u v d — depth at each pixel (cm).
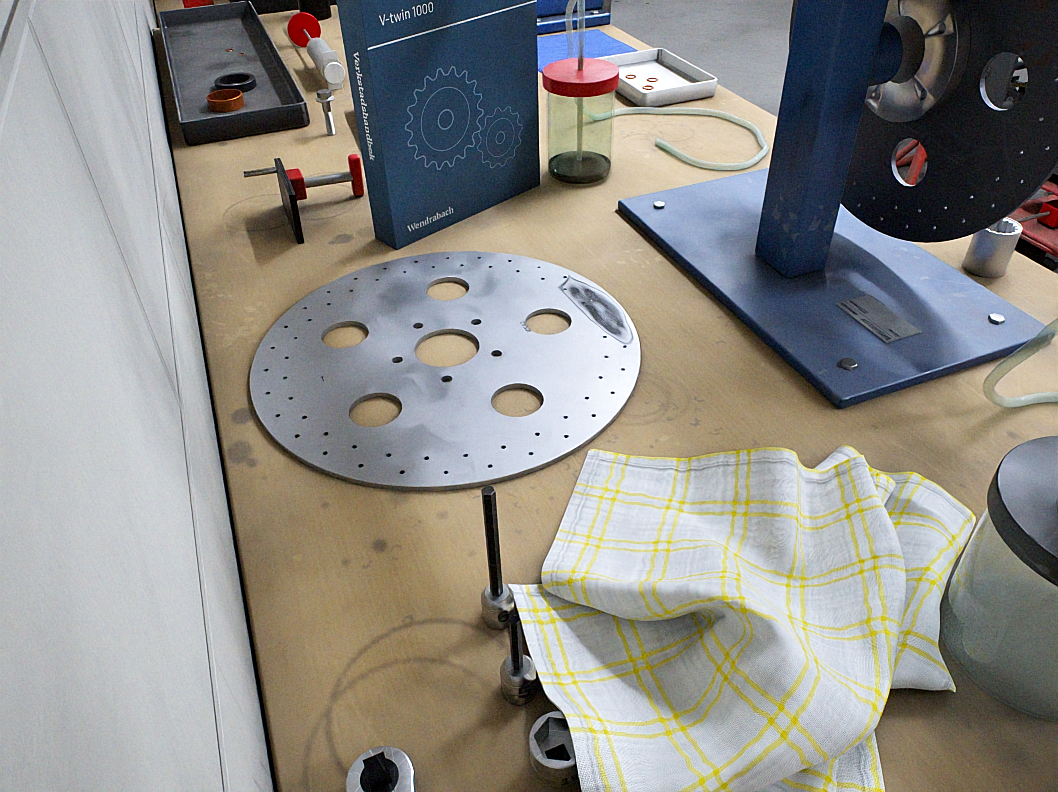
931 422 55.6
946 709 39.6
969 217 61.2
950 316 63.5
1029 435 54.3
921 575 43.0
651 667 41.5
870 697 37.2
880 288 66.8
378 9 63.7
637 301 68.2
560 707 37.2
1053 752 37.8
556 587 44.6
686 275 71.2
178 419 40.8
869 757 37.7
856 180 71.2
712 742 36.7
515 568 46.9
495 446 54.3
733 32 426.6
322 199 84.8
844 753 36.3
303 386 59.9
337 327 66.4
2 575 14.1
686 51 404.4
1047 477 37.1
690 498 50.4
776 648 36.5
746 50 402.9
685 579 42.5
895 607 40.8
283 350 63.4
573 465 53.3
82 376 23.7
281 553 48.3
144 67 92.1
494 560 40.9
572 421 56.0
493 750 38.6
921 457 53.0
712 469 50.7
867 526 45.3
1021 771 37.2
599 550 47.2
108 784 16.4
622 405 57.2
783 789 36.4
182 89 111.5
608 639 43.0
